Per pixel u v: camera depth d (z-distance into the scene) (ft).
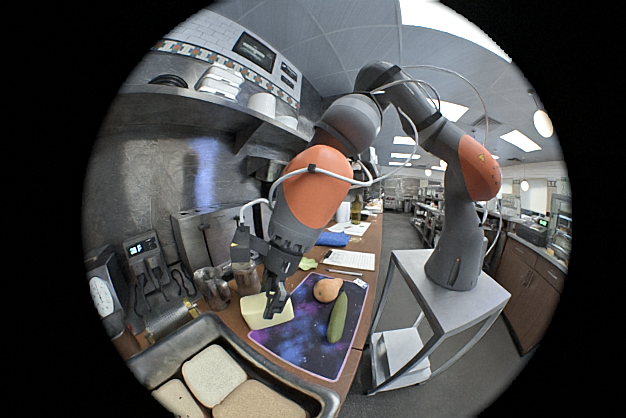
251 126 1.977
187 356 0.247
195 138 1.407
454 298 0.814
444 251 1.116
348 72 3.379
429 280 1.172
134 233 0.627
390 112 6.189
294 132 2.541
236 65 1.333
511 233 1.953
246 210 1.591
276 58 2.144
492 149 4.923
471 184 0.764
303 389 0.255
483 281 0.842
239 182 2.564
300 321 0.909
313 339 0.749
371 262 1.813
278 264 0.762
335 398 0.214
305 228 0.735
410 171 23.479
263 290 0.963
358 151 0.942
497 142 3.661
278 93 2.865
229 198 2.390
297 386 0.264
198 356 0.298
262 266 1.694
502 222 2.895
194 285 1.008
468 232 0.881
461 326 0.517
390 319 3.449
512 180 5.058
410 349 1.615
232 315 0.840
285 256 0.768
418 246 8.867
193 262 0.938
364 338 0.744
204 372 0.223
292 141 3.261
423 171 22.346
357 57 2.463
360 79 0.803
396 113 6.144
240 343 0.407
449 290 0.938
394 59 2.163
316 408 0.249
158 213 1.053
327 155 0.678
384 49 1.812
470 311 0.591
